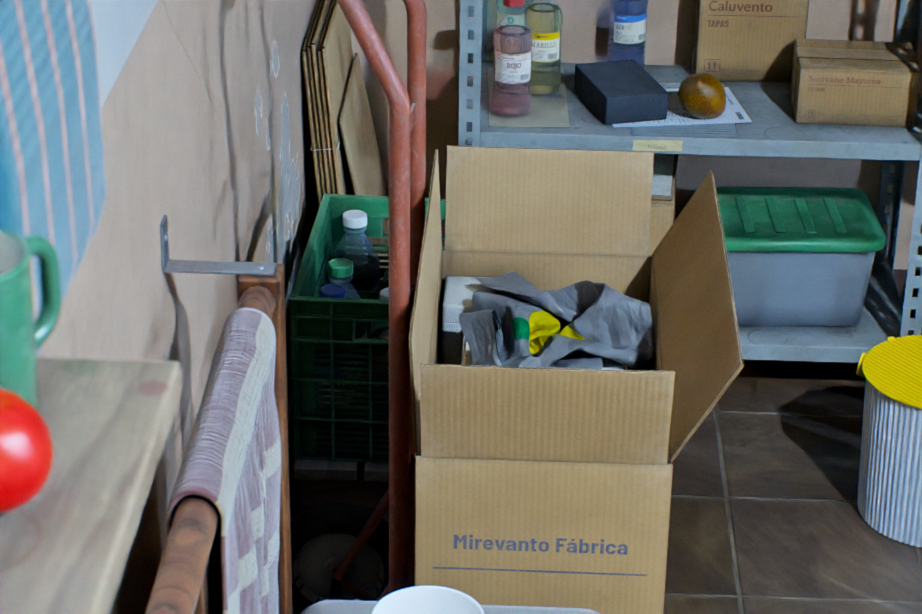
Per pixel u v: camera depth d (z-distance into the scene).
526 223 3.052
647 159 3.018
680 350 2.716
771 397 3.883
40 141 1.427
